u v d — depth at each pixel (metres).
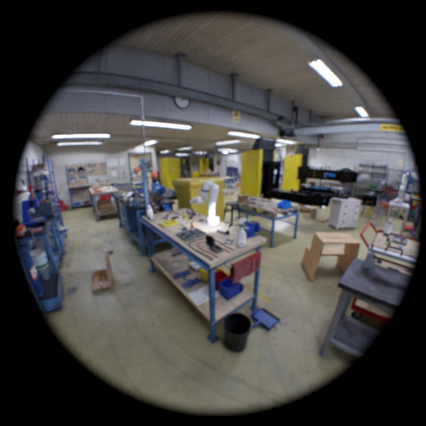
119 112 3.166
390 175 6.790
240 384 1.188
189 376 1.252
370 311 1.518
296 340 1.543
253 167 5.255
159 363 1.347
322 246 2.238
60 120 3.112
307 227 4.459
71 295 2.062
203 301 1.773
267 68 4.062
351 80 4.082
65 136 4.253
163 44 3.013
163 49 3.193
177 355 1.430
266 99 5.704
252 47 3.193
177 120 4.048
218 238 1.740
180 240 1.702
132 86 3.027
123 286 2.319
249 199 4.323
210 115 4.487
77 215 5.658
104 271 2.543
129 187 7.664
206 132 5.842
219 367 1.331
